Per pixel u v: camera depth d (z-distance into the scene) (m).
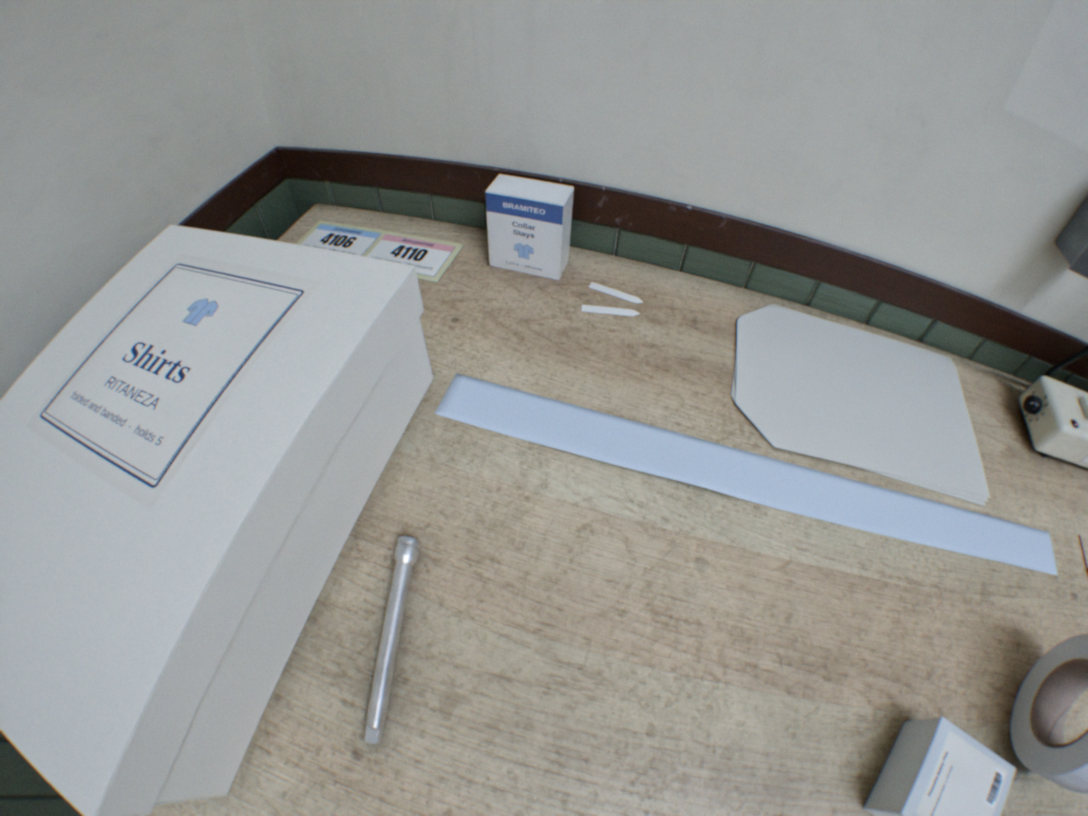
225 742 0.239
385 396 0.377
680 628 0.333
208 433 0.265
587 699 0.302
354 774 0.263
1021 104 0.294
